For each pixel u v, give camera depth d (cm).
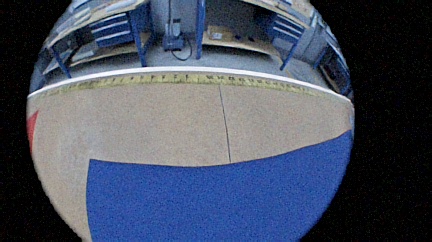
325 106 25.4
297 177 15.9
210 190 15.7
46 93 24.8
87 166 16.1
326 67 152.3
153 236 11.8
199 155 18.5
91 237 9.1
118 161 17.3
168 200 14.8
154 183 16.0
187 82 25.8
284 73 158.2
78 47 152.8
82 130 19.4
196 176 16.7
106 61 158.5
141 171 16.7
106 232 10.7
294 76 158.3
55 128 18.9
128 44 145.3
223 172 17.1
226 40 150.4
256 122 21.6
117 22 89.7
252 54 175.3
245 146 19.3
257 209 13.9
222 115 22.1
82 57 134.5
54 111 21.2
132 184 15.6
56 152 16.1
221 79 26.7
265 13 104.8
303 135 20.3
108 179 15.5
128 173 16.4
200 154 18.6
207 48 173.6
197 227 12.9
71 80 27.2
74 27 74.9
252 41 162.1
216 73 27.9
